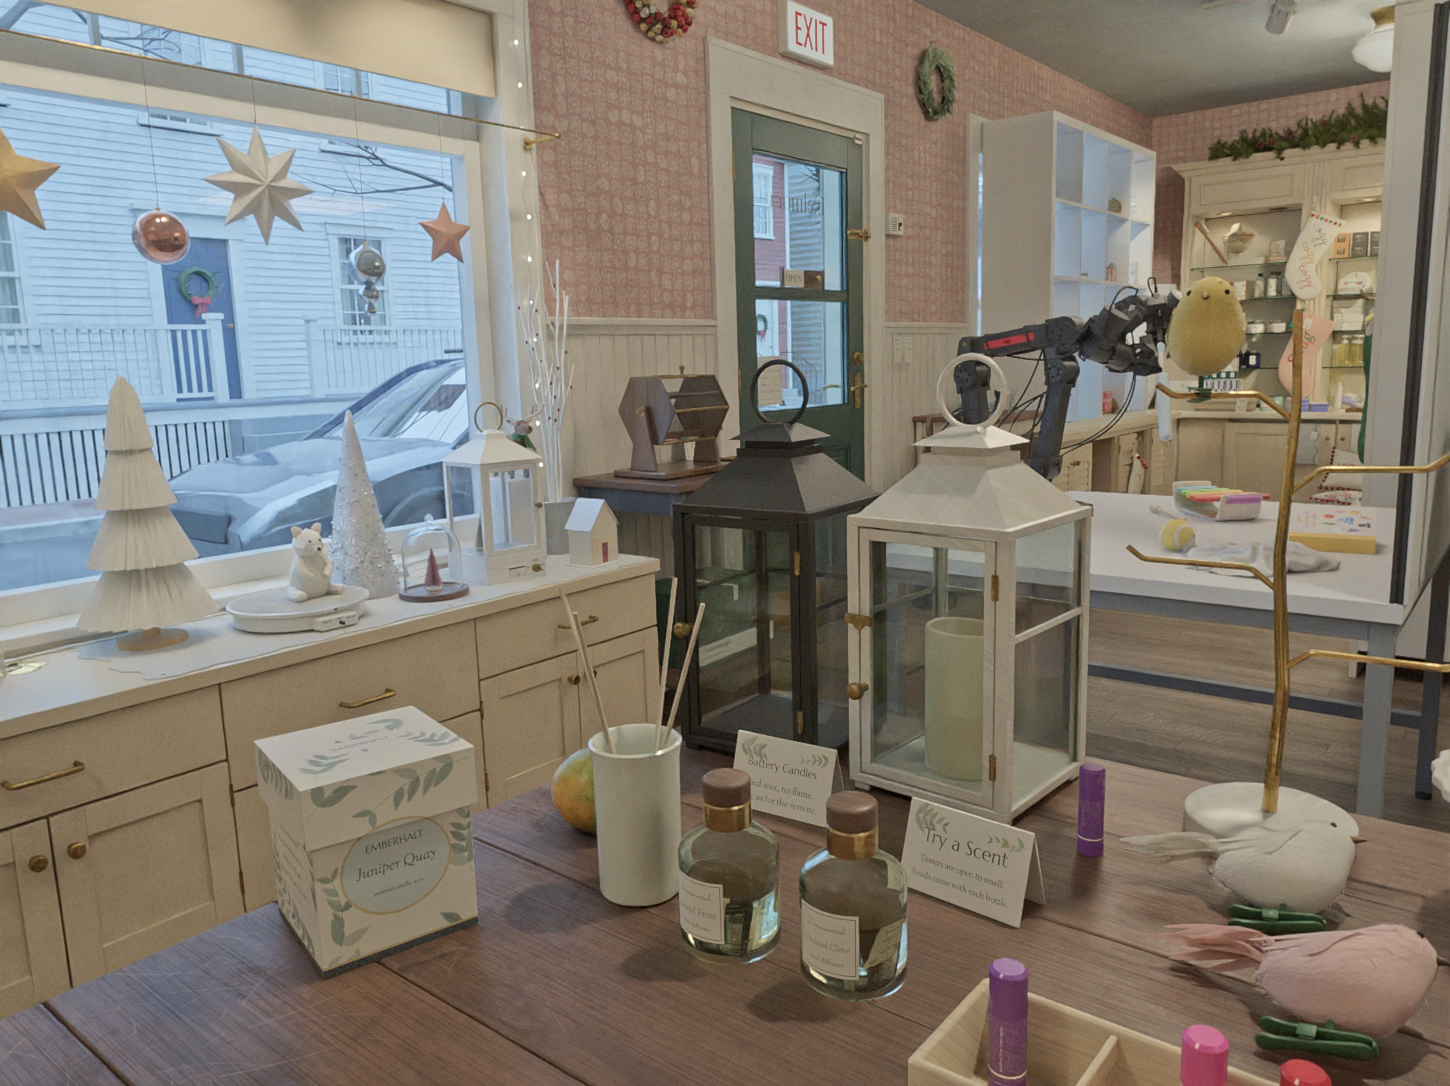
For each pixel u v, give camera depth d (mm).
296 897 694
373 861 671
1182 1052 468
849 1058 573
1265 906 694
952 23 4976
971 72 5162
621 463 3482
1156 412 6779
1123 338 2321
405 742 711
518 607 2613
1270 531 2388
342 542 2551
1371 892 728
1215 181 6720
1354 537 2115
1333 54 5768
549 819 884
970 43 5130
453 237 2745
